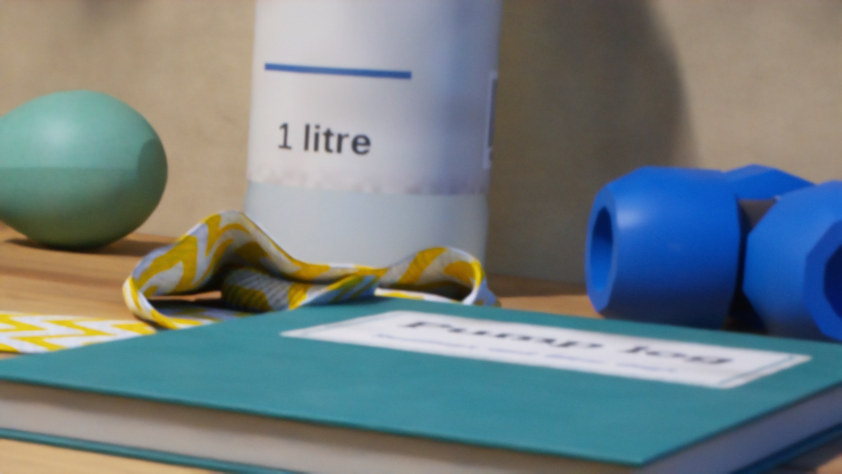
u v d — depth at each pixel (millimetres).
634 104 879
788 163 849
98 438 498
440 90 800
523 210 910
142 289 686
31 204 896
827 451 546
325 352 561
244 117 976
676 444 458
